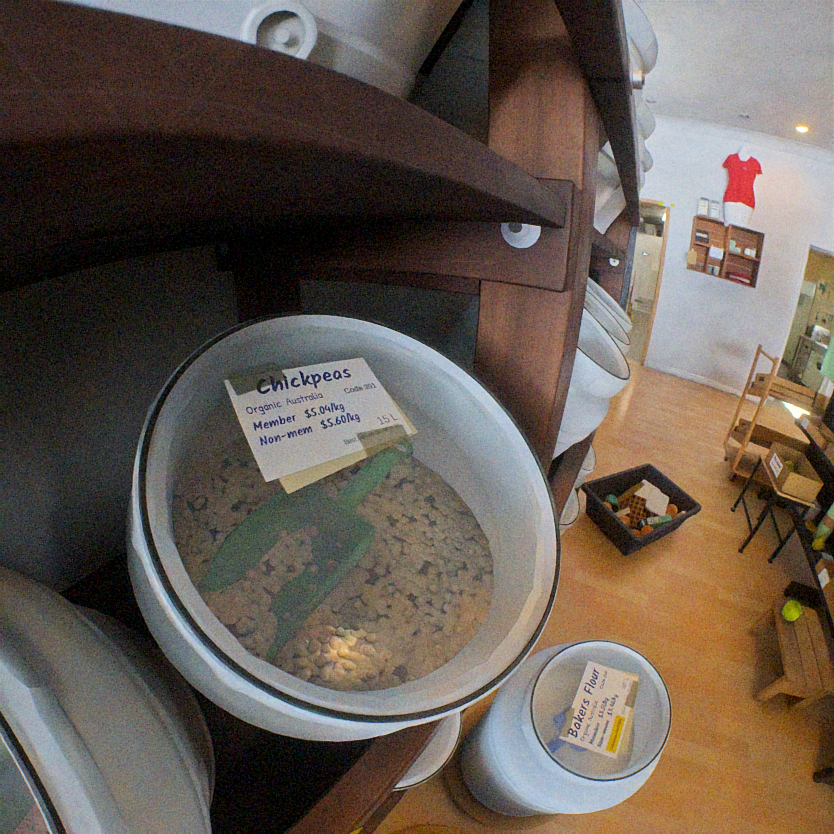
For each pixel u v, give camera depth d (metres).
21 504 0.323
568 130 0.208
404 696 0.122
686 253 3.089
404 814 0.558
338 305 0.824
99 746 0.070
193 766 0.114
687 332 3.447
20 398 0.305
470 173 0.102
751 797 0.390
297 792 0.236
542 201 0.168
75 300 0.346
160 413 0.134
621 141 0.291
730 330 3.084
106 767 0.066
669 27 1.100
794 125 1.438
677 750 0.602
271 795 0.227
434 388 0.282
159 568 0.098
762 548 1.274
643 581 1.246
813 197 1.825
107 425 0.444
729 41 0.976
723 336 3.167
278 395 0.186
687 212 2.871
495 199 0.125
